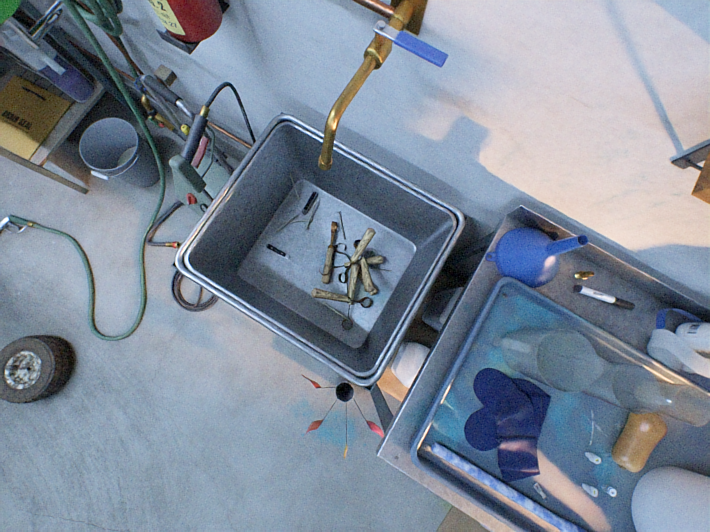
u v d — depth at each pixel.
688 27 0.316
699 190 0.290
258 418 1.466
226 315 1.548
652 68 0.362
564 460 0.627
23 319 1.538
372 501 1.408
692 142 0.408
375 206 0.940
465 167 0.712
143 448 1.440
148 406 1.472
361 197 0.938
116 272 1.582
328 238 1.026
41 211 1.635
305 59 0.683
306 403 1.479
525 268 0.653
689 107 0.376
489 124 0.565
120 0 0.831
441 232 0.813
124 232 1.619
